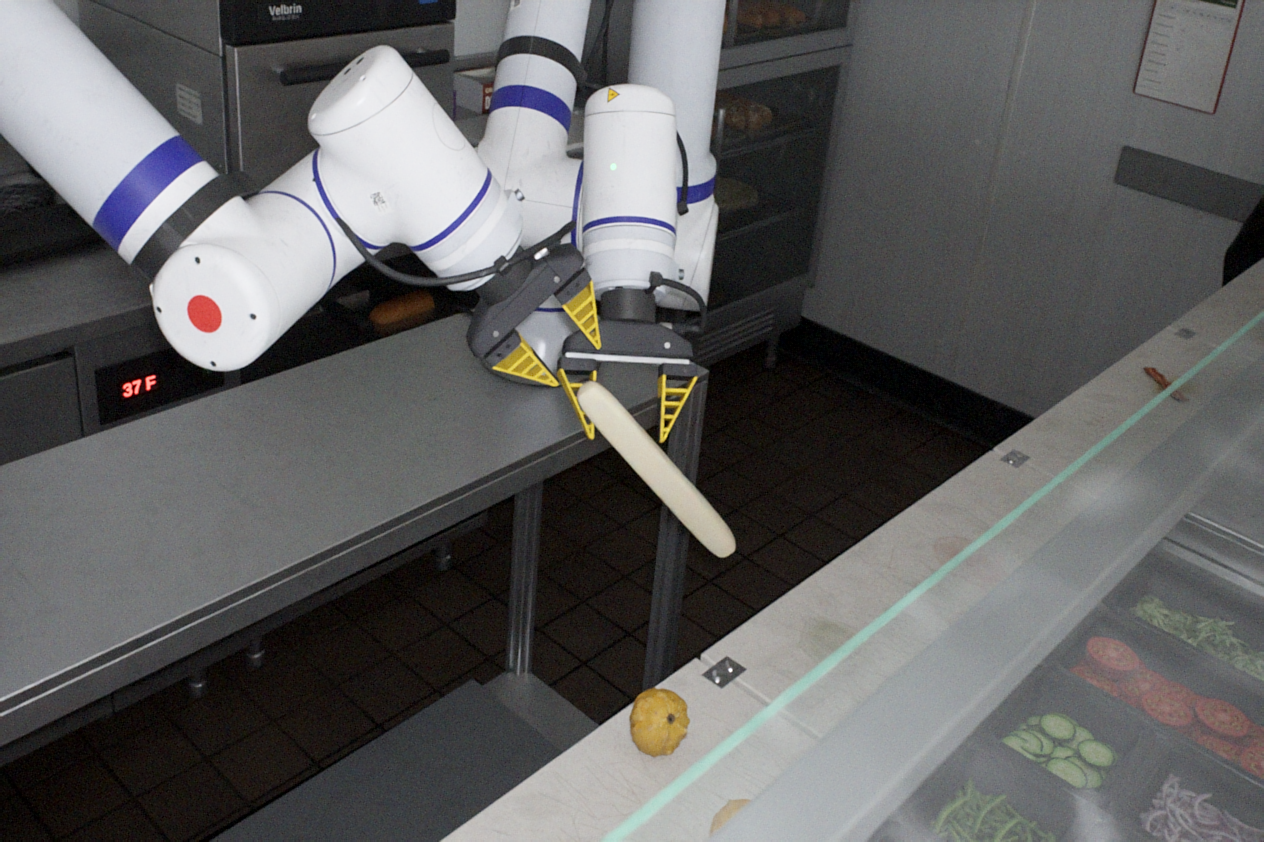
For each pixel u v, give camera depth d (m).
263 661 2.729
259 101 2.244
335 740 2.557
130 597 1.370
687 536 2.129
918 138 3.864
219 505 1.540
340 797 2.070
